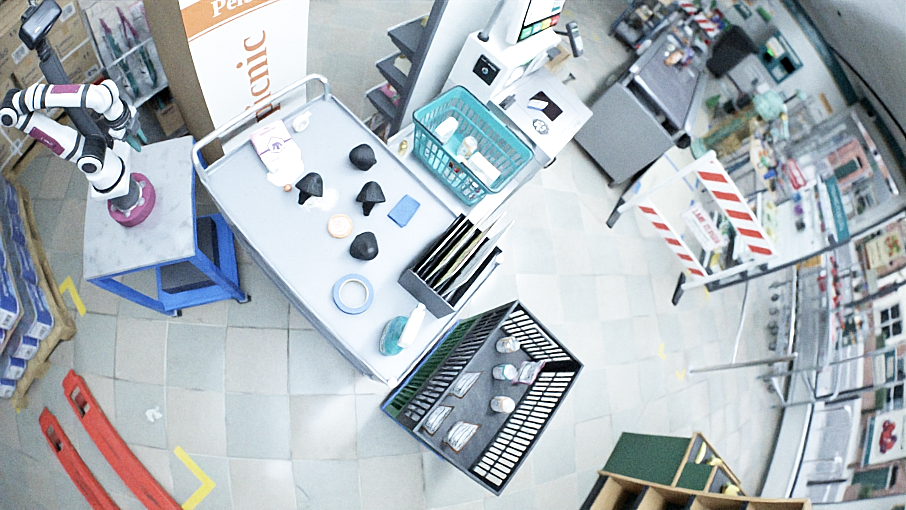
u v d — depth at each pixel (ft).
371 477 4.917
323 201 3.298
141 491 3.190
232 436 4.382
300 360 5.193
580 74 10.659
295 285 2.955
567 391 3.916
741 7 16.724
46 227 3.826
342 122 3.661
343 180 3.444
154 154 2.868
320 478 4.642
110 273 2.391
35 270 3.230
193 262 2.946
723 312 9.498
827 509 4.284
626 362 7.388
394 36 4.228
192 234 2.825
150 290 4.572
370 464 4.992
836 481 7.601
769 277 11.851
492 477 5.551
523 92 4.815
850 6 4.783
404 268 3.369
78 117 1.624
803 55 15.089
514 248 7.296
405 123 5.642
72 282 3.908
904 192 6.906
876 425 4.443
